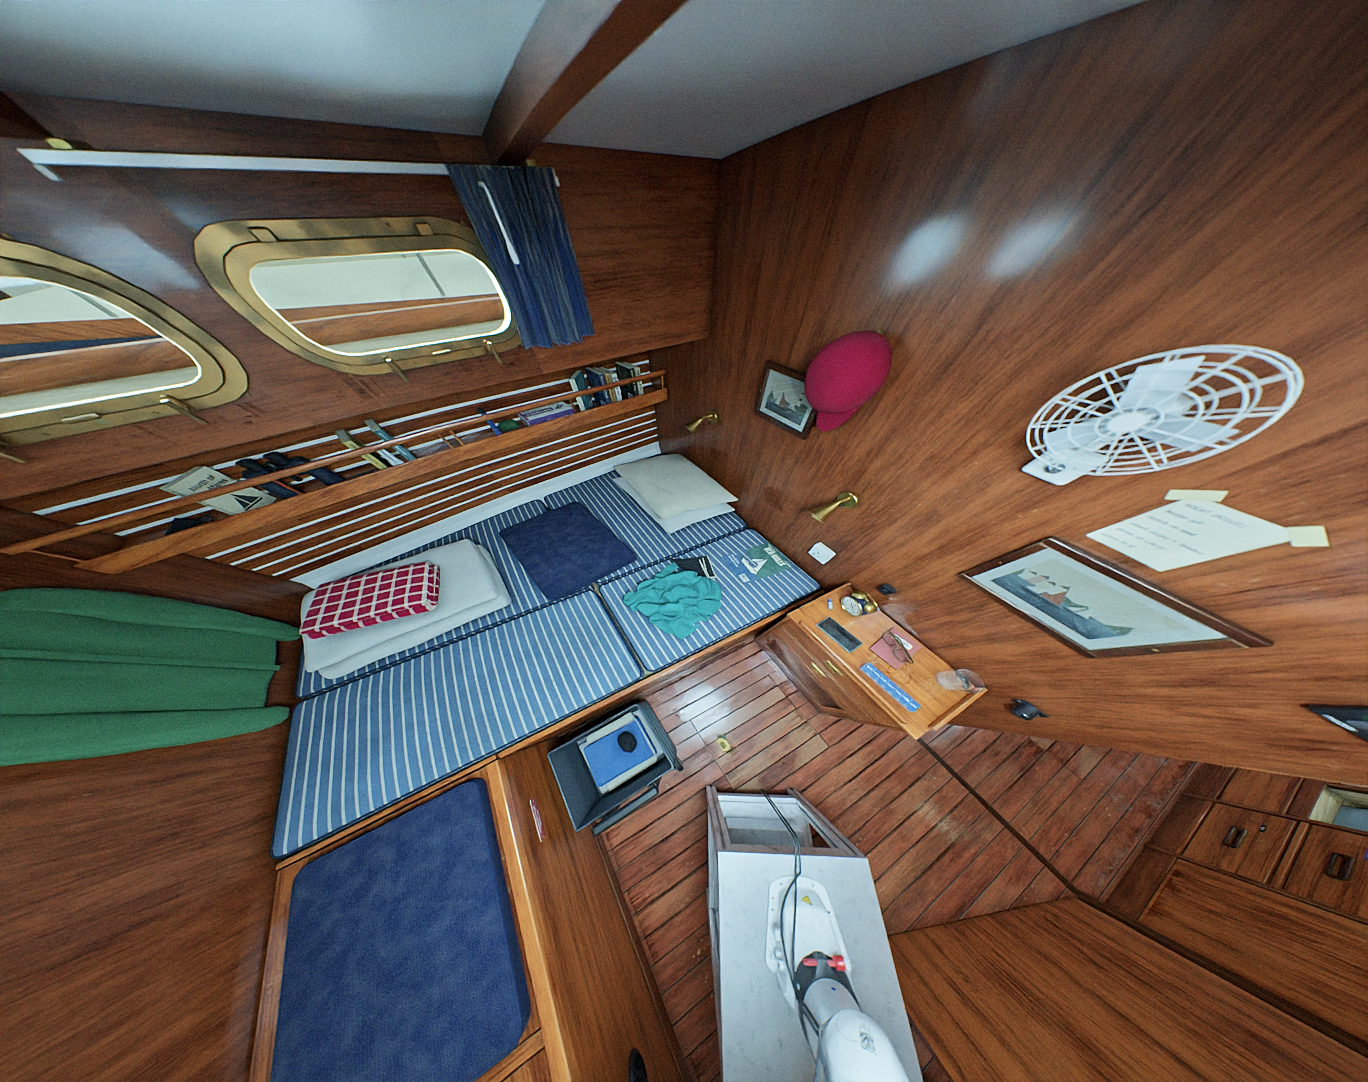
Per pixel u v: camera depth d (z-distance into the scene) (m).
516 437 1.228
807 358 0.773
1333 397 0.311
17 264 0.361
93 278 0.397
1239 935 0.839
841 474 0.887
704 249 0.806
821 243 0.609
